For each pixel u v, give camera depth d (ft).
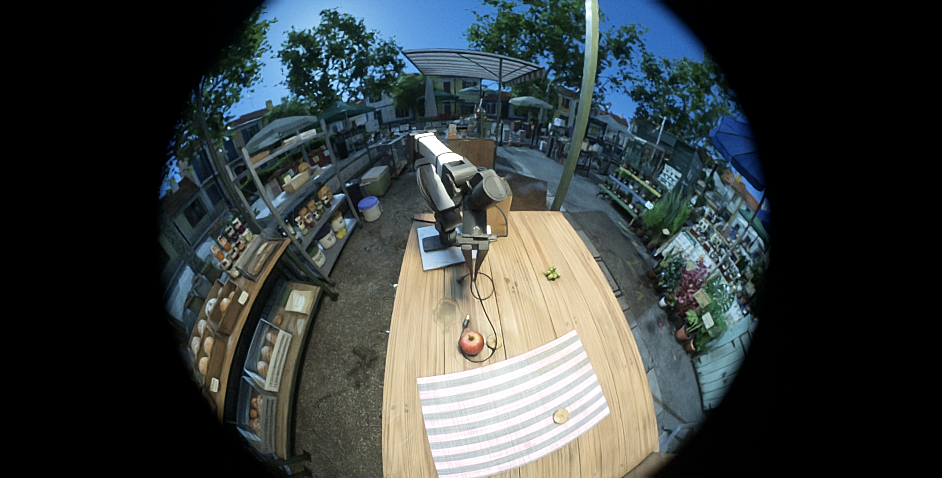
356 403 2.021
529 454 0.430
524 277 1.693
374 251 5.648
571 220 7.075
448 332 1.278
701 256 2.098
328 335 3.177
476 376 0.986
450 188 1.176
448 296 1.547
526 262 1.846
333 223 5.335
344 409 1.810
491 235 1.033
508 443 0.536
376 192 8.465
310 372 2.229
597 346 1.021
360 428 1.554
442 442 0.563
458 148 6.809
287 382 1.372
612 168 17.031
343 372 2.532
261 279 1.586
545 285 1.601
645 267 4.603
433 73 7.390
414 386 0.909
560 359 1.011
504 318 1.366
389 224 6.827
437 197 1.652
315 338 3.002
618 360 0.849
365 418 1.789
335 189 8.906
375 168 8.791
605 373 0.803
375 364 2.875
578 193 9.361
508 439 0.564
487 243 0.994
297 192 3.027
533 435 0.557
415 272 1.753
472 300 1.514
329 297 4.079
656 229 5.361
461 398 0.850
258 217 2.269
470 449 0.519
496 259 1.890
